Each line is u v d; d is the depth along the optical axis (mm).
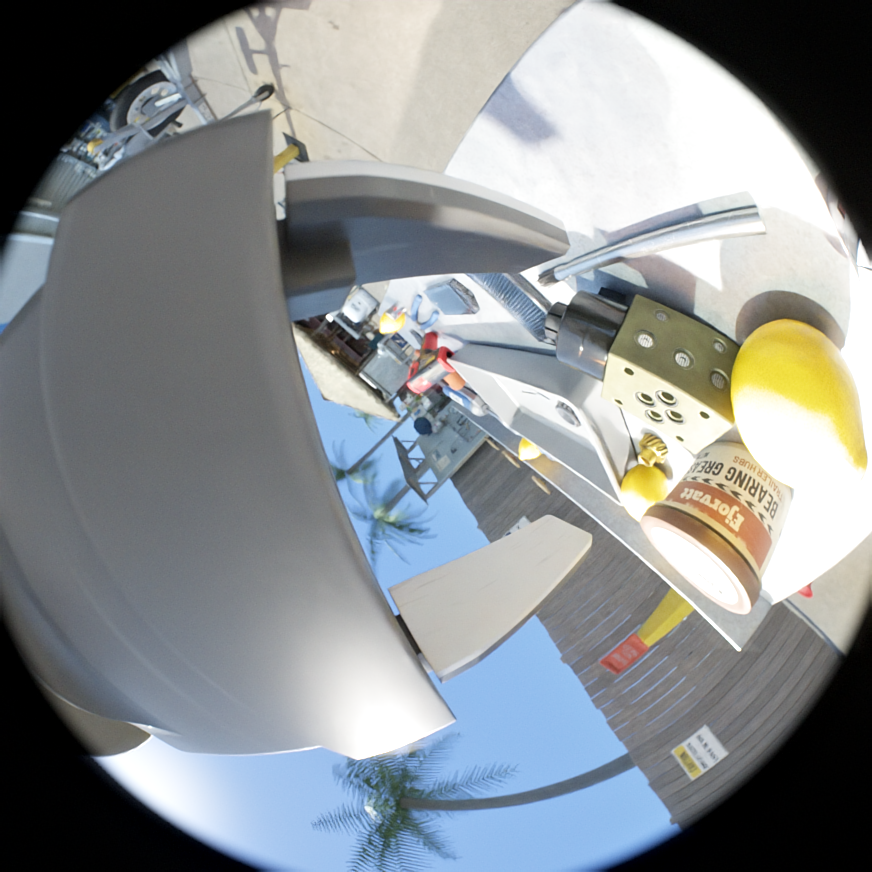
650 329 89
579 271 117
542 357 254
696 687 679
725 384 66
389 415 12226
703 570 97
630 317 95
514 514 3569
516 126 60
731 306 56
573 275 126
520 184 96
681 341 80
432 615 58
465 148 90
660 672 1034
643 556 295
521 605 55
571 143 54
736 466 89
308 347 10349
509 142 72
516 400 507
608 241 91
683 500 114
